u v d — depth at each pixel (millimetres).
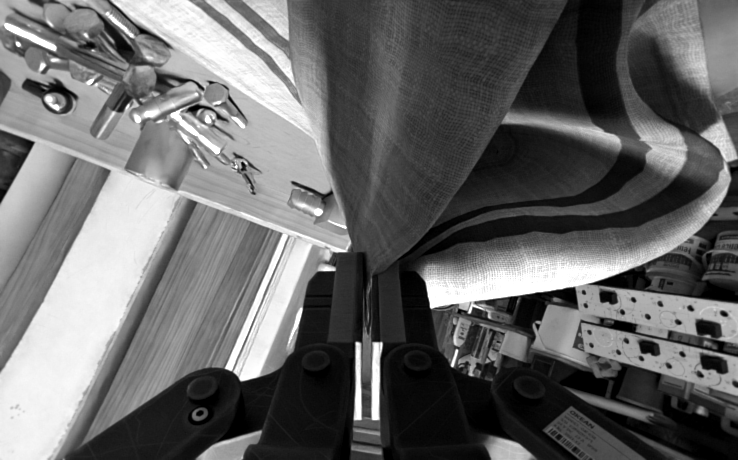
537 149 174
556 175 166
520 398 78
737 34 103
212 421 75
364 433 4684
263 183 471
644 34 108
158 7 182
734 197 1548
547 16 80
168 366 719
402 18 92
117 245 747
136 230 753
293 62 136
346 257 119
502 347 2587
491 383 88
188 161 378
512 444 78
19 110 476
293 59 135
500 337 3976
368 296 115
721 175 121
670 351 1421
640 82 125
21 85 431
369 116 113
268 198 479
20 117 474
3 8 254
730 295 2193
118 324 725
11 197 882
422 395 79
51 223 748
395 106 102
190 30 191
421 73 92
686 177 129
